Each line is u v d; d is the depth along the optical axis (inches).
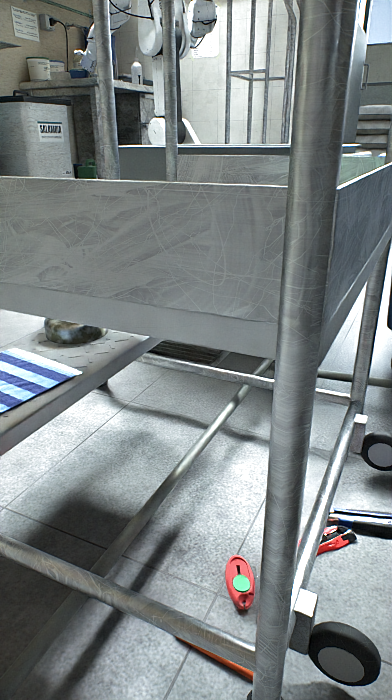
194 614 24.84
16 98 96.35
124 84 113.24
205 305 13.60
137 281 14.30
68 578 21.91
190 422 41.71
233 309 13.26
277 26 120.21
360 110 232.66
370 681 20.13
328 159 10.45
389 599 25.60
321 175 10.57
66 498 32.93
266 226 11.96
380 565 27.64
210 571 27.31
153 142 98.33
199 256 13.09
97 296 15.41
